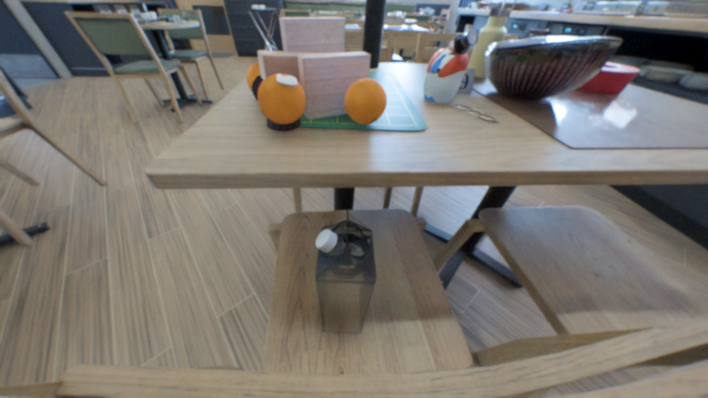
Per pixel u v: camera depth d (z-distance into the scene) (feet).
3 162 4.159
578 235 1.978
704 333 0.436
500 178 1.043
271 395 0.353
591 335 0.728
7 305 2.846
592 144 1.217
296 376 0.371
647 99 1.872
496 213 2.166
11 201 4.272
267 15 14.195
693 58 4.982
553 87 1.561
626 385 0.235
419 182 1.037
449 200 4.585
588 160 1.105
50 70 10.281
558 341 0.835
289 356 1.254
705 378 0.241
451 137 1.264
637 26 4.423
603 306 1.507
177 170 0.961
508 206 4.487
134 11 12.266
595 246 1.890
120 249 3.516
